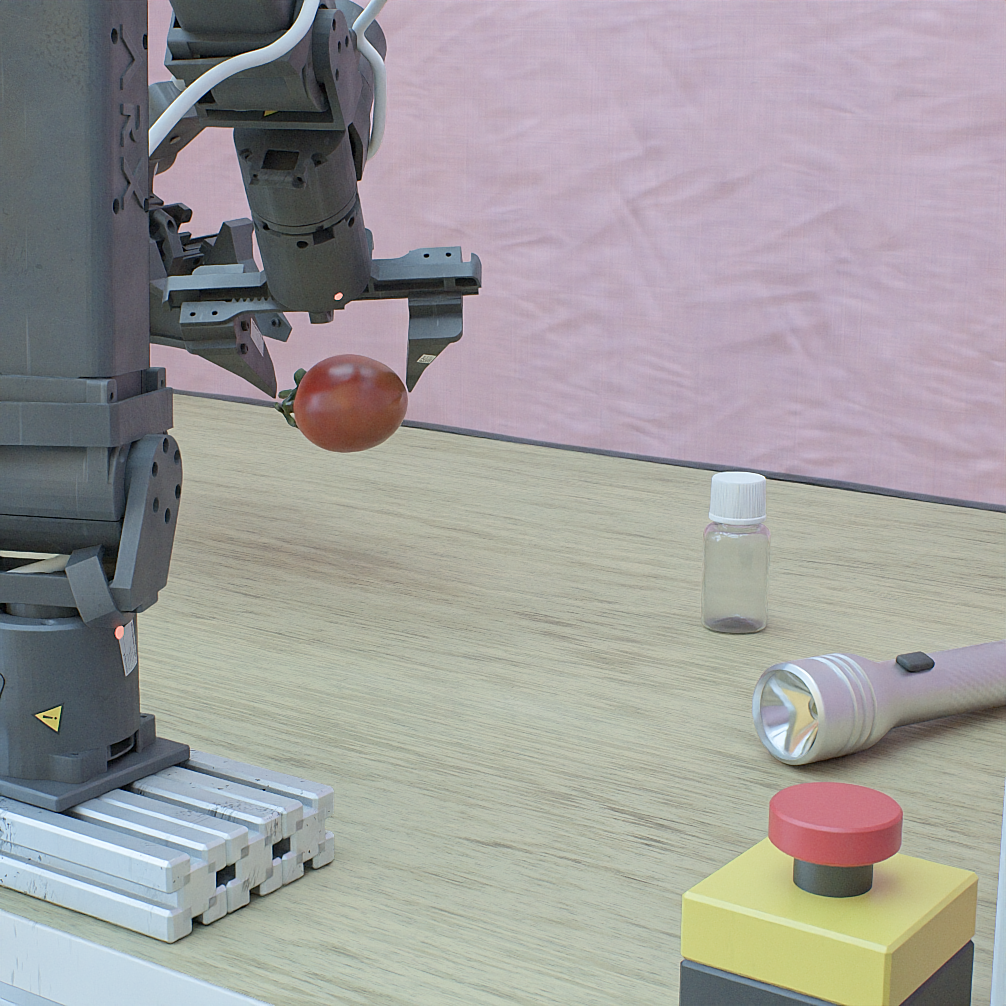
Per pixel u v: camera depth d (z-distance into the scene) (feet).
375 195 5.247
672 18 4.668
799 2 4.496
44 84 2.403
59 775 2.469
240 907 2.402
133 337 2.517
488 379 5.143
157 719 3.056
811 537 4.190
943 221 4.387
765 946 1.986
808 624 3.576
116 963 2.301
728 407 4.777
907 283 4.464
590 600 3.712
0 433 2.442
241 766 2.582
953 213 4.371
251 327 3.759
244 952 2.293
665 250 4.784
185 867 2.306
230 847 2.367
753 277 4.682
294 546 4.077
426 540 4.134
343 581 3.823
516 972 2.250
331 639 3.462
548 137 4.899
